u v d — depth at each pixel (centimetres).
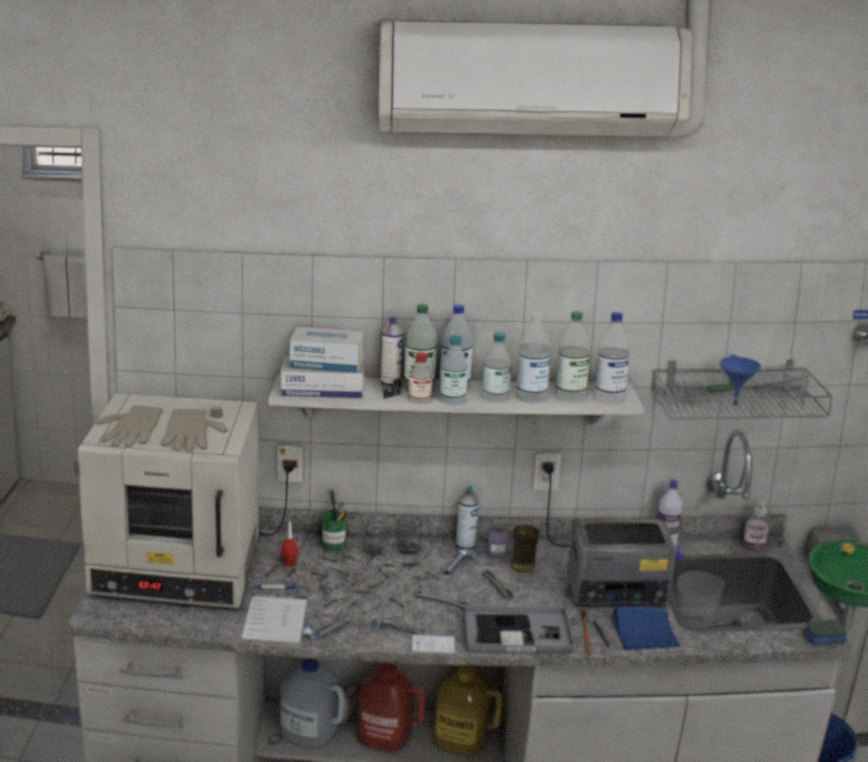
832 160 269.1
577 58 254.1
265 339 294.1
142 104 290.1
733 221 274.8
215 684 249.4
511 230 282.6
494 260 283.2
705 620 269.0
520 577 271.8
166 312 296.6
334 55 281.9
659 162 275.2
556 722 239.9
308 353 277.9
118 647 251.1
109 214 295.7
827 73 266.2
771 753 234.6
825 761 277.3
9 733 317.2
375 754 285.3
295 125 285.8
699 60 264.7
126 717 254.3
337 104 283.6
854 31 263.8
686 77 252.0
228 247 292.7
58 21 289.8
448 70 258.4
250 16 283.2
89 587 261.8
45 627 380.6
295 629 250.2
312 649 242.1
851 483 279.3
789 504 282.4
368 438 294.6
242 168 289.2
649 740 237.8
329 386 276.8
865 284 271.3
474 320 286.2
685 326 279.2
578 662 234.5
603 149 276.6
